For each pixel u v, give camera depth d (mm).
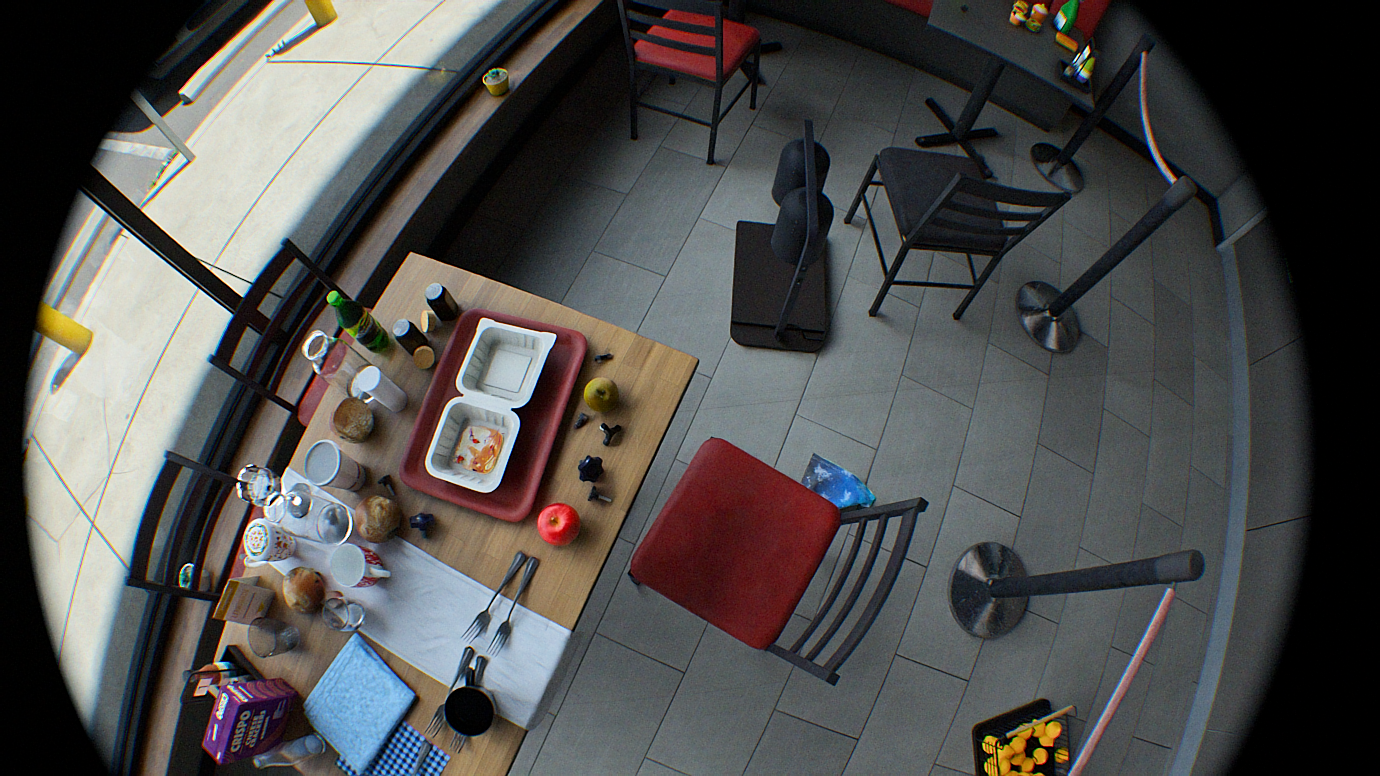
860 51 2427
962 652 1692
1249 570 1521
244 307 1170
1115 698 887
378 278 1793
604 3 1944
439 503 1092
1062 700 1623
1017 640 1691
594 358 1164
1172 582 864
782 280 1994
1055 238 2116
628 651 1722
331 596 1016
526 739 1649
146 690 1198
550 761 1631
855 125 2263
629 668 1708
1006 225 2127
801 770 1610
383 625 1028
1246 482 1699
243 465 1421
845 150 2219
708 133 2242
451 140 1708
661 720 1664
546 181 2184
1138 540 1761
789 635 1726
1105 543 1765
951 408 1909
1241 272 1943
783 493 1374
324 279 1367
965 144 2206
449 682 1000
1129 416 1894
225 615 924
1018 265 2070
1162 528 1768
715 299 2023
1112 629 1678
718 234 2097
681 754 1635
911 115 2294
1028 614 1713
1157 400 1911
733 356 1965
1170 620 1668
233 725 772
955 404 1913
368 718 961
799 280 1568
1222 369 1953
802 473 1857
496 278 2066
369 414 1108
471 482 1055
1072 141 2017
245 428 1452
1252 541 1554
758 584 1314
